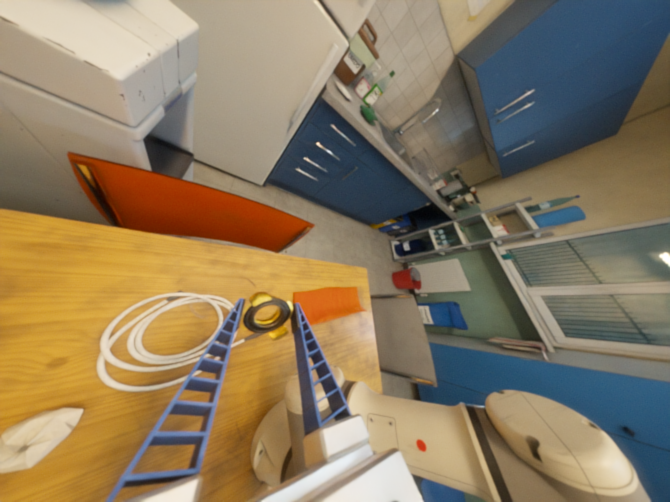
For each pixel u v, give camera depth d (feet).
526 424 0.446
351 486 0.180
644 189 4.005
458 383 4.343
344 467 0.225
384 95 3.750
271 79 2.259
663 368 3.027
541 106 3.314
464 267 6.306
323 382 0.355
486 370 4.032
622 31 2.386
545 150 4.325
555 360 3.499
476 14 2.709
